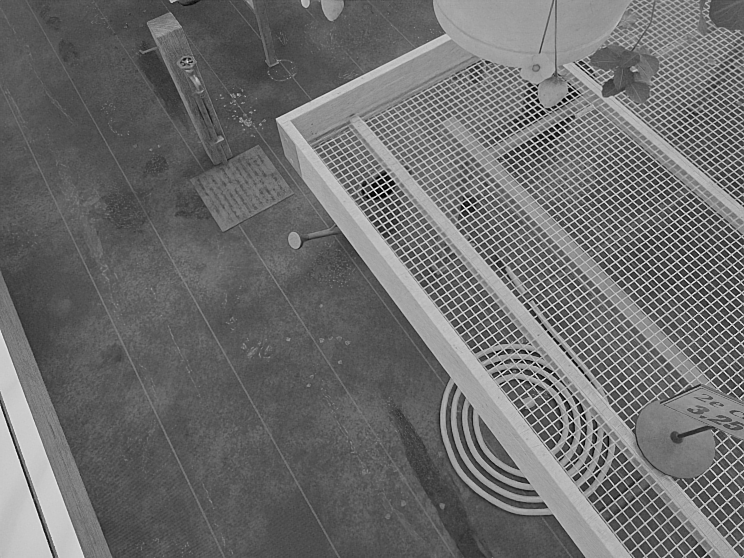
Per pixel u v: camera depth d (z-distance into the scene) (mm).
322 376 1879
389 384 1861
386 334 1943
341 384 1865
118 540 1663
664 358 1127
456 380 1116
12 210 2221
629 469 1721
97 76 2552
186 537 1662
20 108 2472
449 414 1811
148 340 1953
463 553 1626
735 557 933
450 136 1417
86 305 2021
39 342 1959
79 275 2079
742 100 2397
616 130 2337
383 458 1753
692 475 983
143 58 2599
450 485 1712
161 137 2377
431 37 2619
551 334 1929
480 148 1383
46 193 2255
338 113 1366
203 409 1837
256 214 2183
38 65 2594
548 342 1113
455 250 1211
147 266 2090
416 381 1864
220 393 1861
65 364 1920
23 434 1524
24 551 1278
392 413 1817
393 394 1846
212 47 2622
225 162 2282
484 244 2100
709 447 1003
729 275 2017
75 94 2504
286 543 1649
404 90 1434
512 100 2427
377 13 2705
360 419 1810
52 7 2780
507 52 520
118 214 2200
